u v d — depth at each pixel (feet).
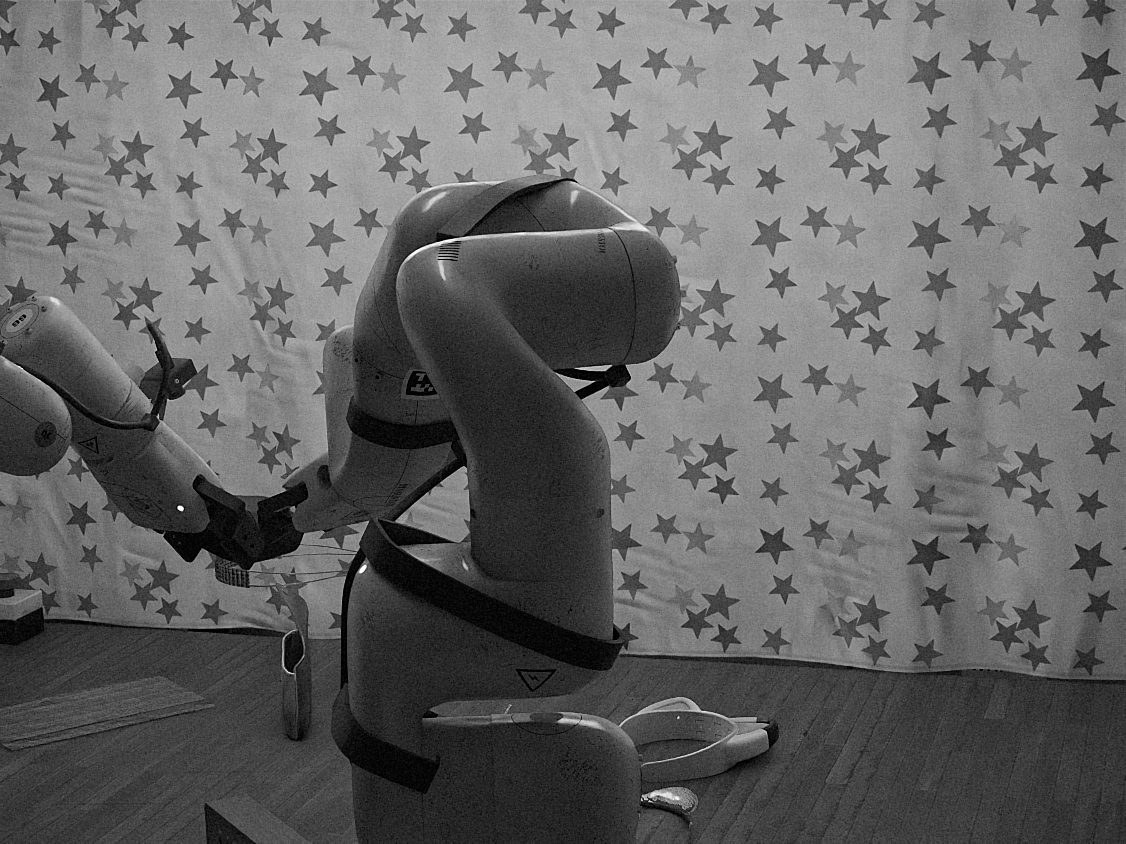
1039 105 7.570
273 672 8.255
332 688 8.029
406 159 8.287
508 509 4.016
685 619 8.292
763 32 7.822
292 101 8.344
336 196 8.392
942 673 9.154
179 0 8.441
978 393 7.847
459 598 4.010
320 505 5.719
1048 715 7.473
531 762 4.110
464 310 3.989
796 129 7.847
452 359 3.991
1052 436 7.749
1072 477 7.750
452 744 4.137
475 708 7.742
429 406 4.905
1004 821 6.486
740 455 8.141
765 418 8.092
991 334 7.799
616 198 8.064
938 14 7.600
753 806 6.678
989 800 6.667
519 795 4.087
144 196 8.617
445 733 4.163
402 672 4.034
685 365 8.110
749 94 7.879
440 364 4.015
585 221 4.472
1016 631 7.952
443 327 3.998
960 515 7.931
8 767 7.228
